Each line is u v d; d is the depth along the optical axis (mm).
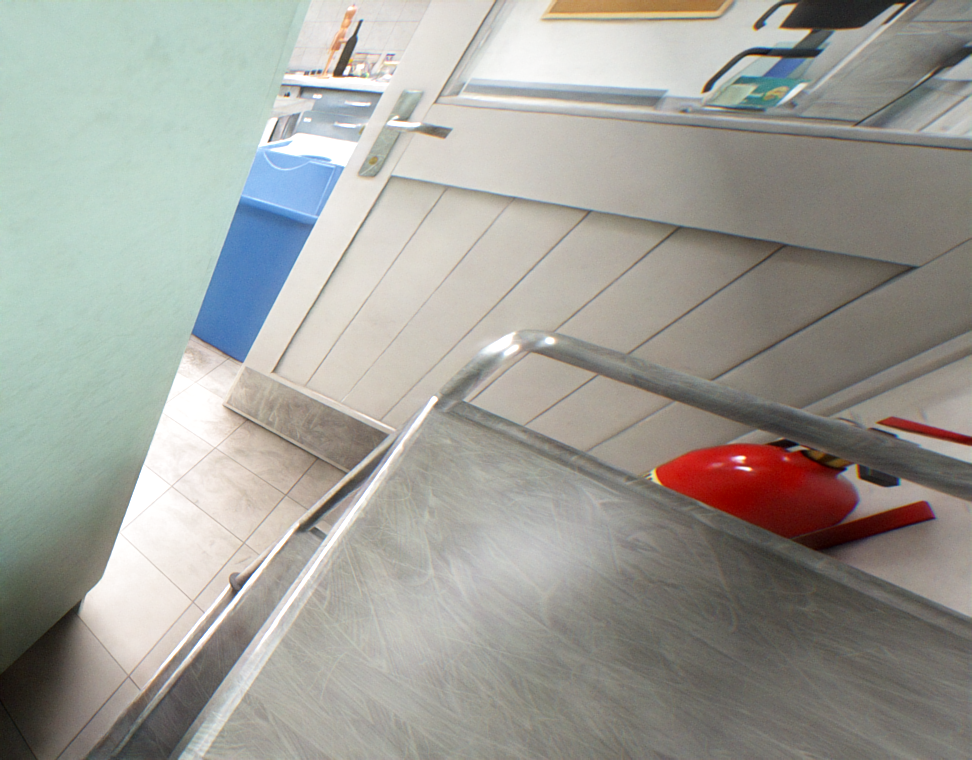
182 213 289
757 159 645
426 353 1099
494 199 874
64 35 160
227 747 251
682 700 269
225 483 1416
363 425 1308
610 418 910
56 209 210
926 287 601
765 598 318
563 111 755
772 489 539
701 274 738
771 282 693
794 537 557
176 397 1744
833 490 517
